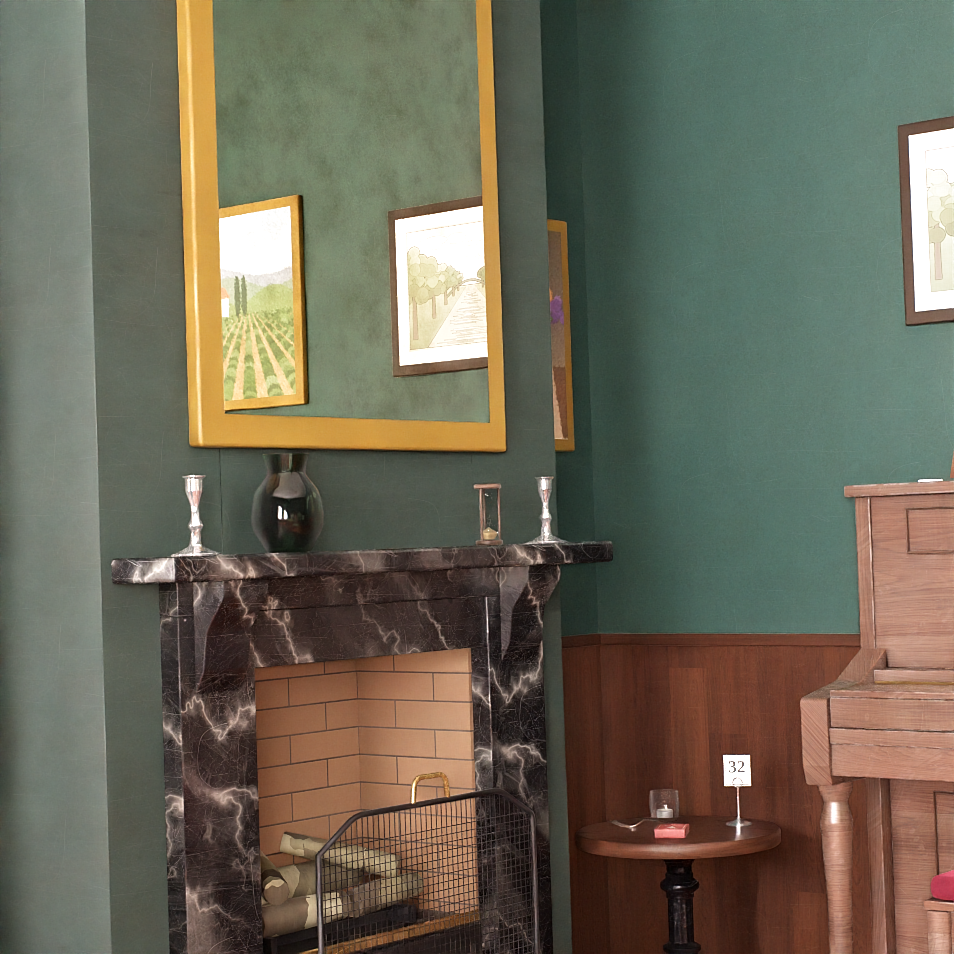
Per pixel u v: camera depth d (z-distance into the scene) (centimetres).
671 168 524.0
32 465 376.2
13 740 379.5
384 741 454.2
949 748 407.1
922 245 477.6
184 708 371.2
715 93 515.8
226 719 378.8
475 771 438.7
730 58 513.0
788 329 502.5
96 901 364.9
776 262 504.7
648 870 526.7
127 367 371.1
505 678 440.3
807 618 499.1
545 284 465.1
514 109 459.4
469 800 439.0
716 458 515.4
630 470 531.8
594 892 530.0
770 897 504.1
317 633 399.2
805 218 499.6
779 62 504.2
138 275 374.0
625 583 532.7
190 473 381.5
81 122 367.8
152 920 369.9
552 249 526.7
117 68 372.4
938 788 439.3
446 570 427.3
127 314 371.7
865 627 445.7
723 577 514.1
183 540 379.5
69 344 369.7
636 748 529.0
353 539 413.8
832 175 495.0
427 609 423.8
